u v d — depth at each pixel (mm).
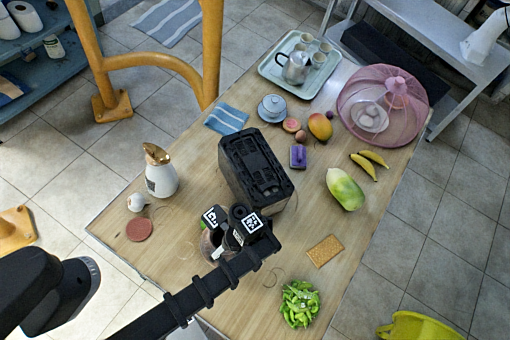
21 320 382
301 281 1042
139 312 1624
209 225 760
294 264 1090
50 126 2036
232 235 673
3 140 1944
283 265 1083
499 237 2146
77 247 1723
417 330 1444
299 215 1177
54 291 433
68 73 2077
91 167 1948
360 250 1149
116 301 1630
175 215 1108
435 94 2334
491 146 2527
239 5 2872
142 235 1053
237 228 609
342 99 1480
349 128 1391
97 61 1789
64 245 1717
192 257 1051
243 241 618
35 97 1957
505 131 2631
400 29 2698
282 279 1061
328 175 1213
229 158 1049
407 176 2266
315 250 1119
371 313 1792
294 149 1285
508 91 2574
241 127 1316
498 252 2091
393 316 1625
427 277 1939
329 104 1454
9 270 365
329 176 1206
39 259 375
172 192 1108
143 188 1136
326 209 1204
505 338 1838
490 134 2588
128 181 1943
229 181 1138
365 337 1728
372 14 2742
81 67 2134
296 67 1388
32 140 1972
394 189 1291
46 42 2010
